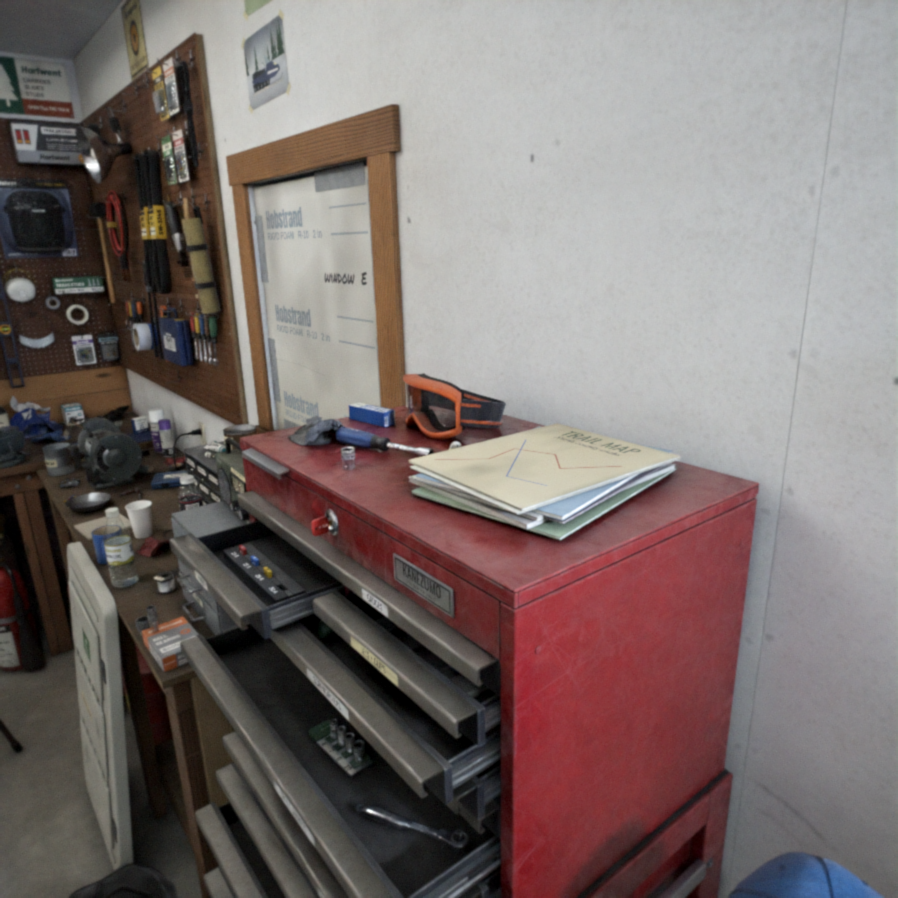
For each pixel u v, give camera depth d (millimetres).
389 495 831
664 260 927
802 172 764
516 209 1129
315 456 993
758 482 883
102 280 3551
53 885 2020
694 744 893
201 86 2027
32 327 3406
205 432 2791
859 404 766
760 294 830
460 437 1068
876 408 753
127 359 3549
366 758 883
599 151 975
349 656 871
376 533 788
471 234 1231
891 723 810
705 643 848
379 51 1338
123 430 3401
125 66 2646
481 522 745
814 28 725
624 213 962
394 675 709
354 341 1676
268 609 849
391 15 1286
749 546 862
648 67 887
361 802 821
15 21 2712
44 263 3376
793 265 792
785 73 757
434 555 694
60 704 2827
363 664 854
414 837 771
